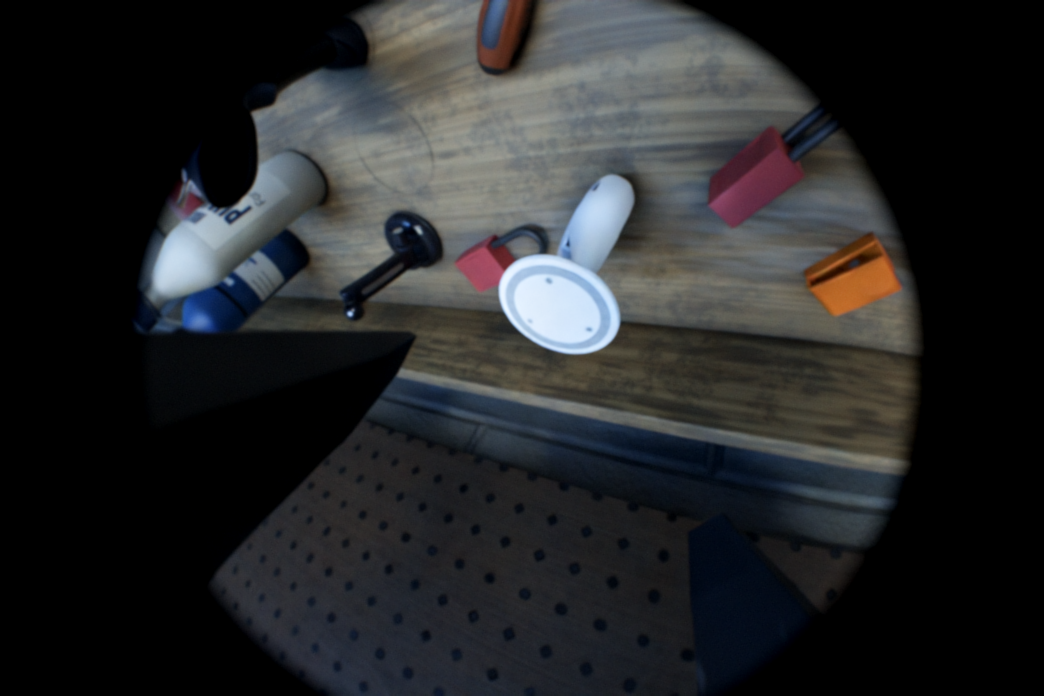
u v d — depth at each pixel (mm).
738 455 256
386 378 56
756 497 233
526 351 331
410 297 431
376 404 396
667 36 151
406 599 225
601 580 205
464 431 339
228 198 160
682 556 202
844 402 218
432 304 425
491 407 350
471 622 206
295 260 422
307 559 261
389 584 234
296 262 424
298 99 256
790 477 234
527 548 230
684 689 156
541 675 178
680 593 189
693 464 263
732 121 172
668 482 258
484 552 235
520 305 188
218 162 152
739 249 228
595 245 189
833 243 196
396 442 319
